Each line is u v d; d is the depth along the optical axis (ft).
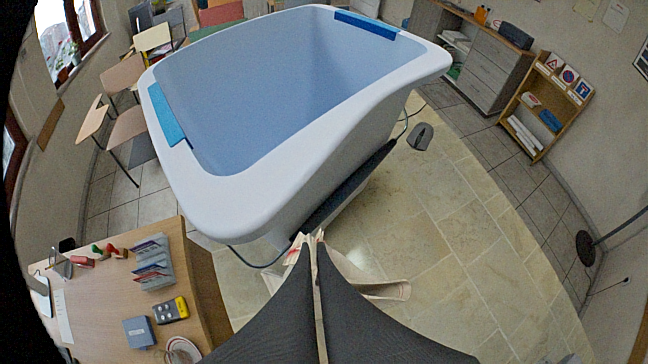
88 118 1.881
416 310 1.163
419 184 1.771
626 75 2.839
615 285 2.509
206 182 0.341
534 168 6.070
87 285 0.586
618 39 2.666
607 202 4.170
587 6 3.115
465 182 1.855
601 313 2.235
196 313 1.002
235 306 0.992
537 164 6.226
